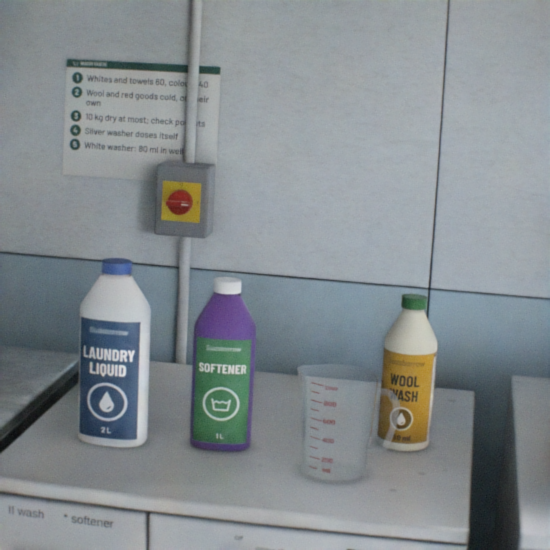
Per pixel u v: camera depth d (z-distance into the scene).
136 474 1.856
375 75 2.414
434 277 2.465
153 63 2.467
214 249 2.518
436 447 2.045
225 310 1.941
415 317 1.996
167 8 2.448
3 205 2.566
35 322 2.599
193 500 1.772
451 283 2.462
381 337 2.500
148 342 1.958
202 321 1.944
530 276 2.437
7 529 1.815
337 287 2.496
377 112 2.425
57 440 1.975
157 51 2.465
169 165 2.434
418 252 2.461
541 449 1.928
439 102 2.405
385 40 2.399
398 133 2.427
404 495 1.833
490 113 2.395
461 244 2.446
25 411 2.137
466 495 1.842
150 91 2.477
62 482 1.804
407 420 2.004
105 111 2.497
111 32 2.472
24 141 2.536
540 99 2.376
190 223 2.446
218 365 1.945
